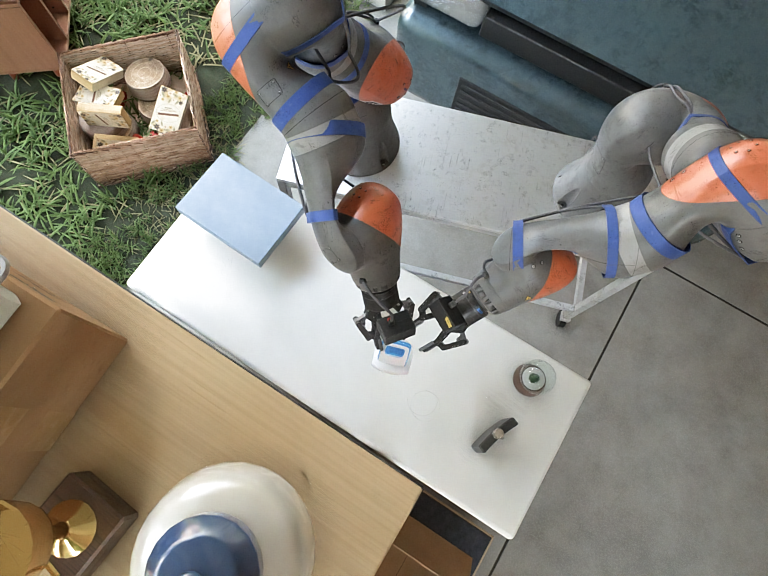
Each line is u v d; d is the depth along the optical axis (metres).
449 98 2.125
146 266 1.496
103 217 2.326
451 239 2.333
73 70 2.200
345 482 0.614
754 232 0.860
